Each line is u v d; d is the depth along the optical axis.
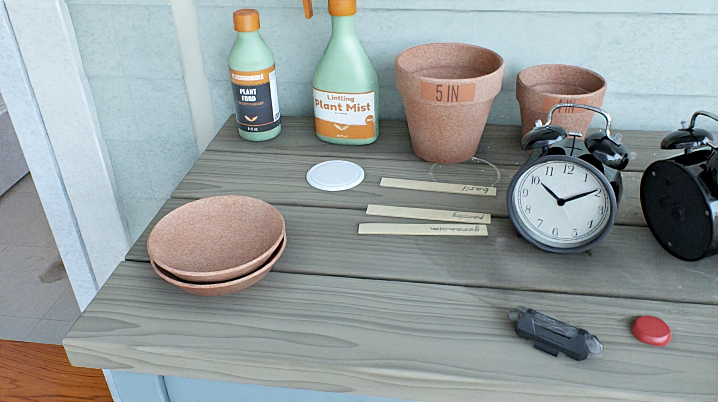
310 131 0.821
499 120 0.854
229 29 0.840
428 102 0.679
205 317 0.525
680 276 0.555
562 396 0.457
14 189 2.270
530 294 0.540
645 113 0.820
